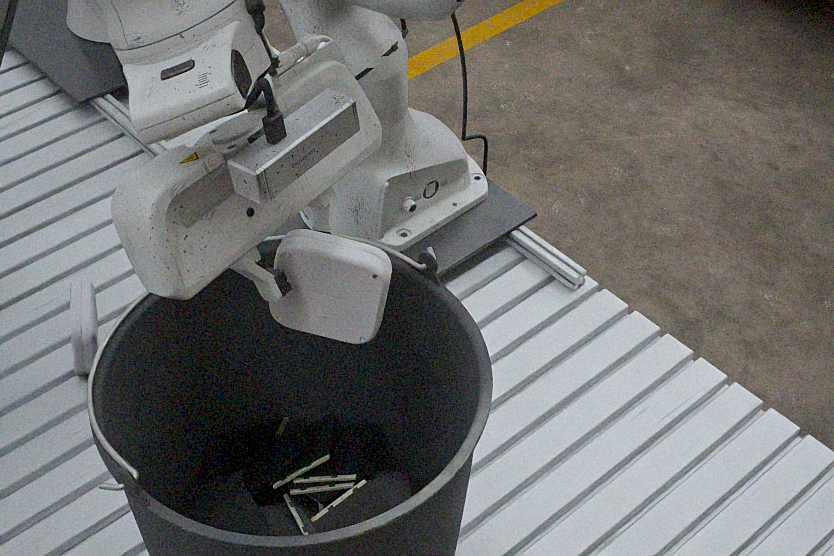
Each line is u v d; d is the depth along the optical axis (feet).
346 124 2.396
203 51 2.233
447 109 9.414
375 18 3.985
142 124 2.171
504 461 3.754
